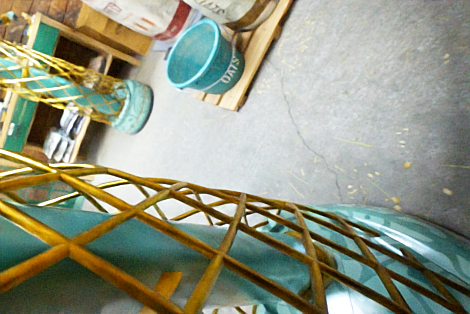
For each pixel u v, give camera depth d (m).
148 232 0.267
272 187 0.714
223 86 0.884
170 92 1.372
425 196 0.455
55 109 2.261
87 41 1.683
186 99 1.217
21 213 0.143
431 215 0.443
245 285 0.321
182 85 0.857
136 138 1.594
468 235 0.404
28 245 0.192
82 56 2.181
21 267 0.112
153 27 1.278
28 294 0.193
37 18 1.523
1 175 0.268
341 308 0.396
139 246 0.243
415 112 0.497
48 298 0.203
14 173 0.270
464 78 0.452
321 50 0.697
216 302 0.314
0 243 0.183
